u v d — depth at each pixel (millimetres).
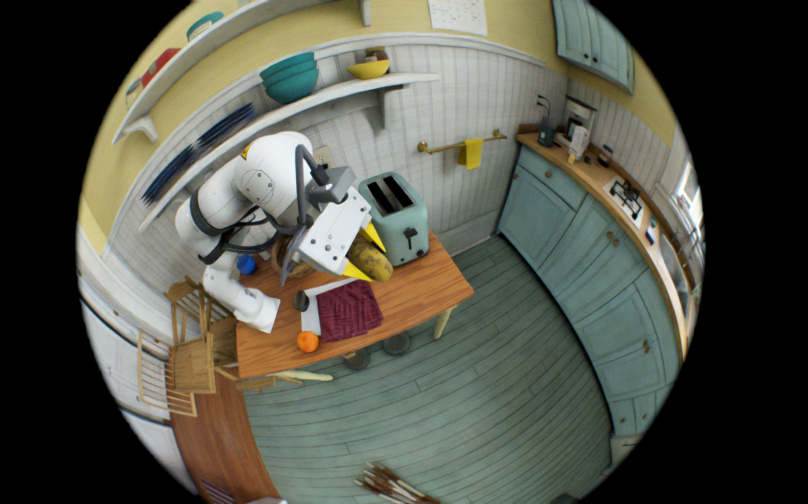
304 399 973
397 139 700
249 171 156
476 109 687
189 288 576
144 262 439
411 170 835
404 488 531
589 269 693
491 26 355
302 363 476
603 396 489
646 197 384
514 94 653
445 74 534
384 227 499
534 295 1175
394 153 743
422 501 406
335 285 625
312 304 592
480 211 1271
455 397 899
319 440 785
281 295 627
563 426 525
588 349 709
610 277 549
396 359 1104
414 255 613
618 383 362
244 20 124
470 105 665
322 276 654
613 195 466
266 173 164
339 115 540
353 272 282
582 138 547
